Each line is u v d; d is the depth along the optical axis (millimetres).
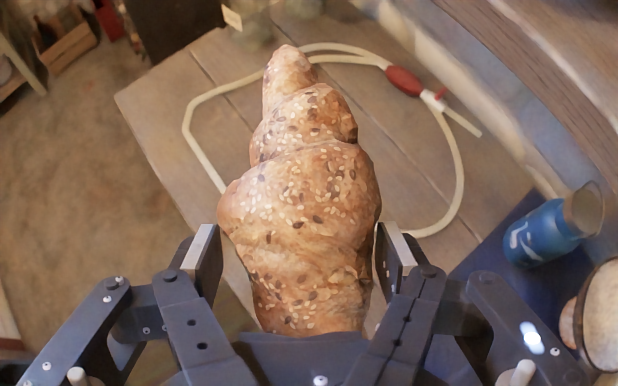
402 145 545
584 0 140
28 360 1096
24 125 1556
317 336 93
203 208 508
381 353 77
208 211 507
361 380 67
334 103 156
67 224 1375
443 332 113
